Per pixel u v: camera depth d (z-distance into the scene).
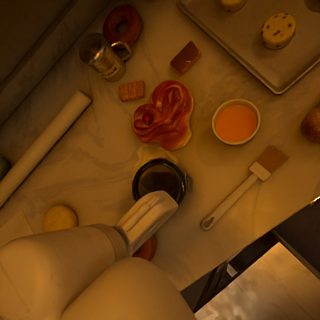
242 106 0.520
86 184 0.673
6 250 0.213
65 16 0.637
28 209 0.738
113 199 0.643
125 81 0.648
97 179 0.662
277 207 0.513
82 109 0.663
